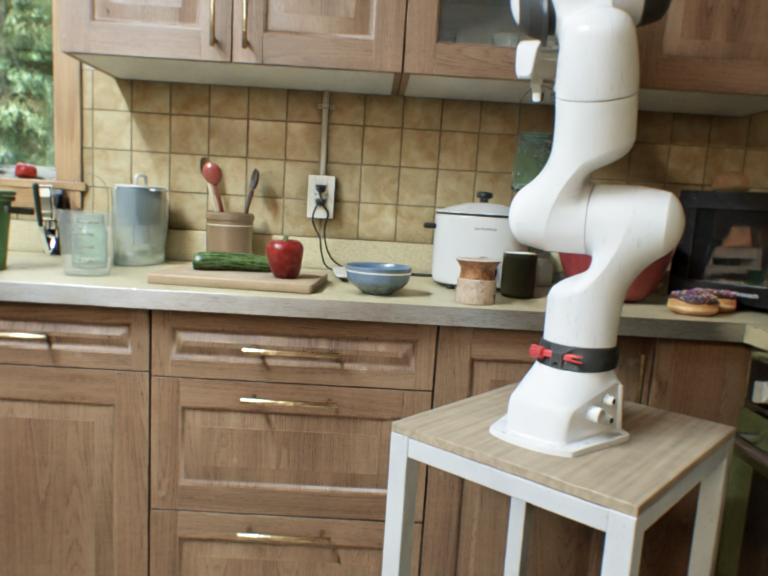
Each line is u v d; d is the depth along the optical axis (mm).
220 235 1763
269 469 1435
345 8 1527
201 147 1896
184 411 1420
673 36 1543
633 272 974
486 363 1408
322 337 1396
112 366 1397
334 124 1891
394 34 1535
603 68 860
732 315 1461
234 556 1467
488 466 920
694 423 1113
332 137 1894
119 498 1442
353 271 1422
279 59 1542
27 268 1552
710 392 1412
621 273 967
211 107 1880
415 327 1387
